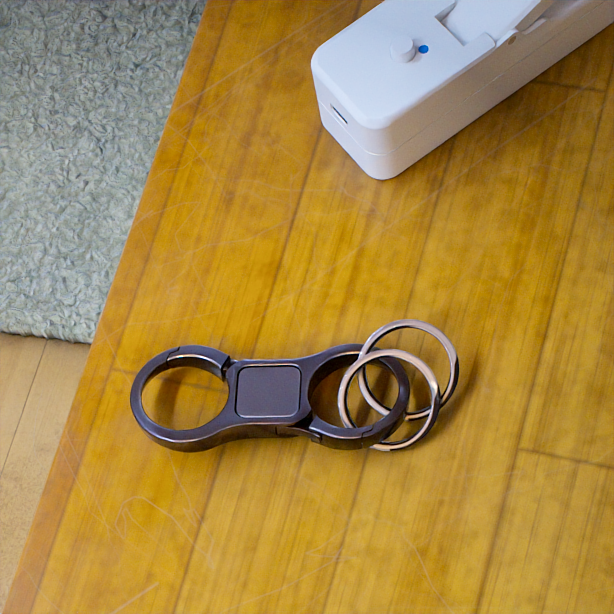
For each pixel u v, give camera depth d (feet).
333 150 1.606
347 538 1.469
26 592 1.508
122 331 1.581
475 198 1.560
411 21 1.521
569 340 1.493
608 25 1.594
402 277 1.546
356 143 1.551
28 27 4.769
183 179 1.626
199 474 1.516
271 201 1.600
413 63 1.506
